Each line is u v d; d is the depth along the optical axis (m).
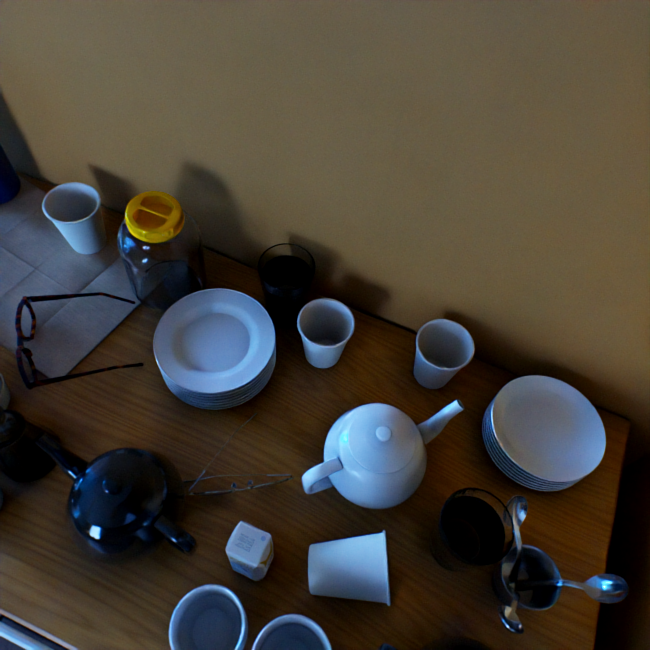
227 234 0.943
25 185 1.031
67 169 0.991
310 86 0.649
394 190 0.717
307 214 0.821
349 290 0.924
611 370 0.817
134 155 0.882
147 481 0.684
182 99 0.748
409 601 0.740
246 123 0.733
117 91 0.788
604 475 0.836
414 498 0.802
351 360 0.902
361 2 0.553
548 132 0.577
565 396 0.830
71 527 0.683
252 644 0.707
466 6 0.518
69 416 0.833
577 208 0.631
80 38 0.742
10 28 0.782
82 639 0.702
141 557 0.699
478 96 0.577
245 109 0.716
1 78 0.873
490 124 0.595
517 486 0.820
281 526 0.774
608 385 0.846
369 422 0.731
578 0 0.481
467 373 0.902
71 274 0.946
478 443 0.847
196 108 0.750
